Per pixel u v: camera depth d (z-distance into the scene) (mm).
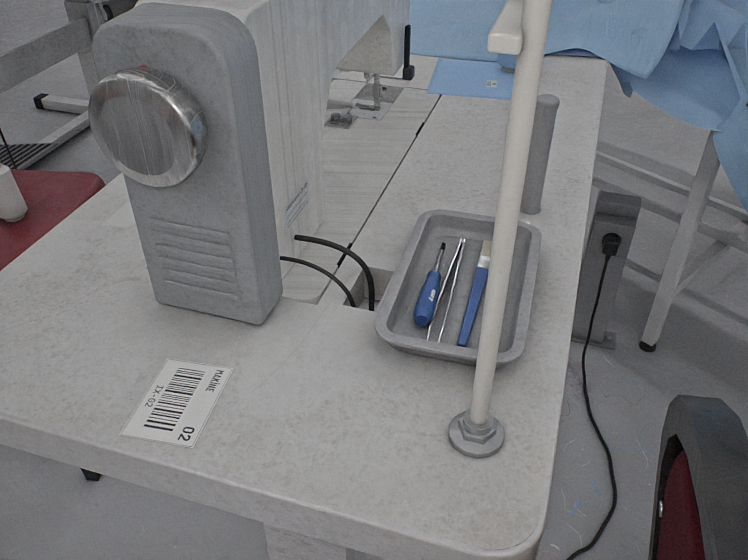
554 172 829
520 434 514
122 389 551
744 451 298
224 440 510
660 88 1230
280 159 600
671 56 1249
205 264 580
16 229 1225
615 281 1570
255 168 530
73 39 2419
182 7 488
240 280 578
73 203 1294
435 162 849
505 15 341
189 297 612
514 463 494
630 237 1447
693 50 1234
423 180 814
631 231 1438
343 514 461
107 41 476
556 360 576
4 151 2354
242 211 531
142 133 473
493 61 1120
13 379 560
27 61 2239
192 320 617
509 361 544
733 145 1170
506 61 1061
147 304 635
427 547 451
